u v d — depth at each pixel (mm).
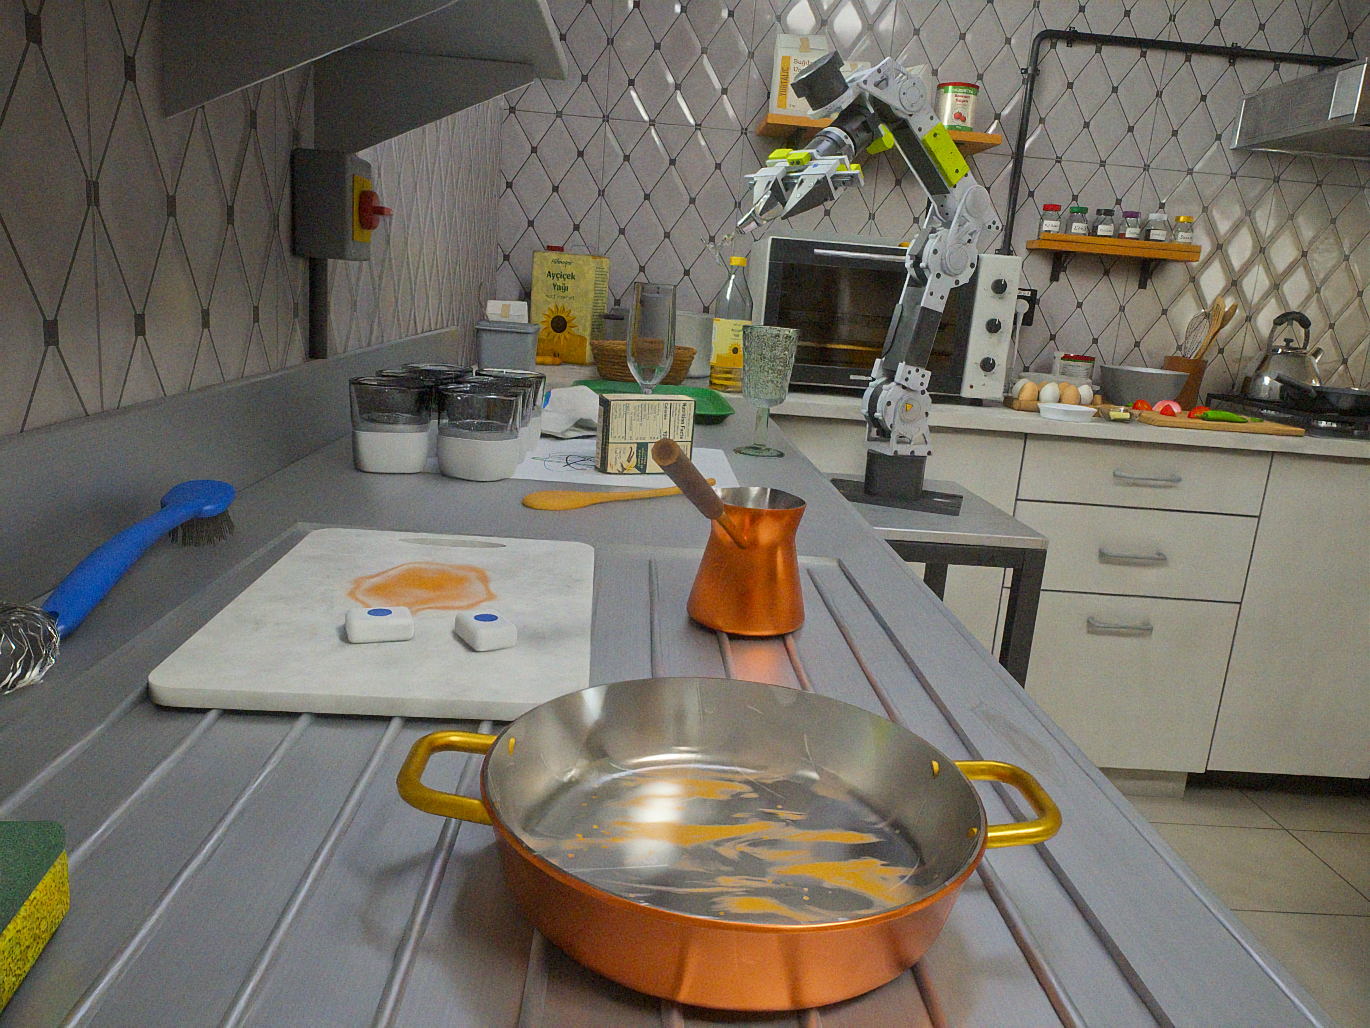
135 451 730
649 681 467
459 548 771
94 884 361
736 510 651
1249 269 2686
